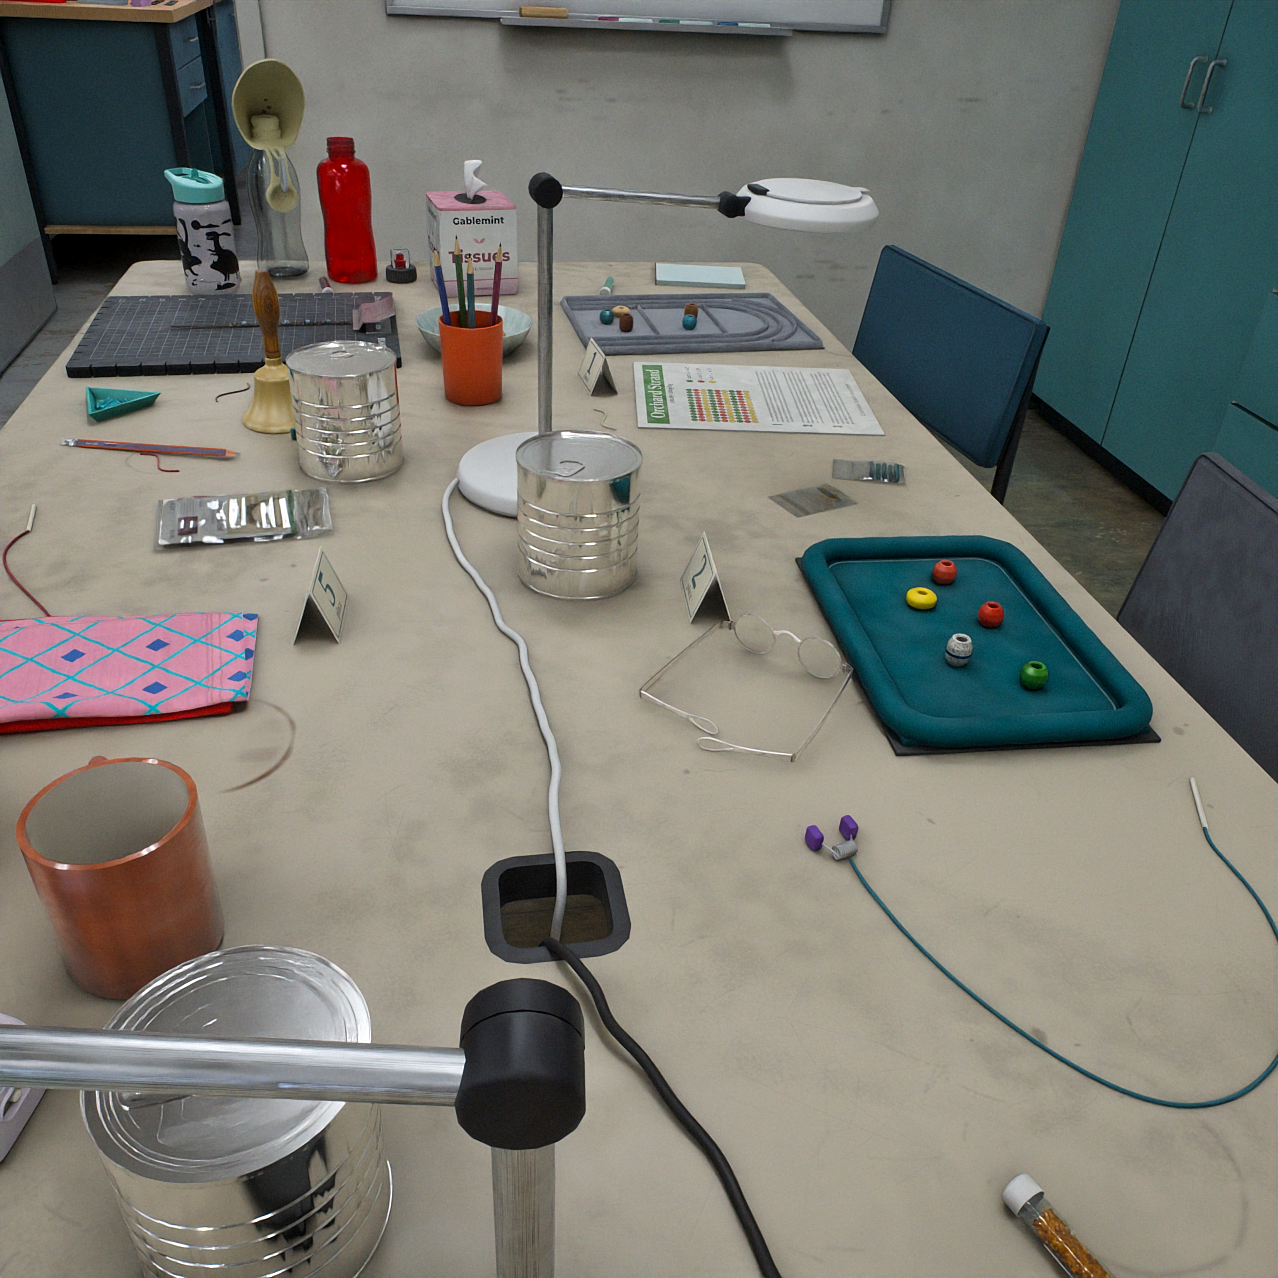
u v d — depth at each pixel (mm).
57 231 3933
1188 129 2546
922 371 1576
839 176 2938
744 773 731
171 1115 392
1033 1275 464
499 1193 240
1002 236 3105
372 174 2742
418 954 592
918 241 3072
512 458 1077
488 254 1588
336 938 598
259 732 744
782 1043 555
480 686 800
